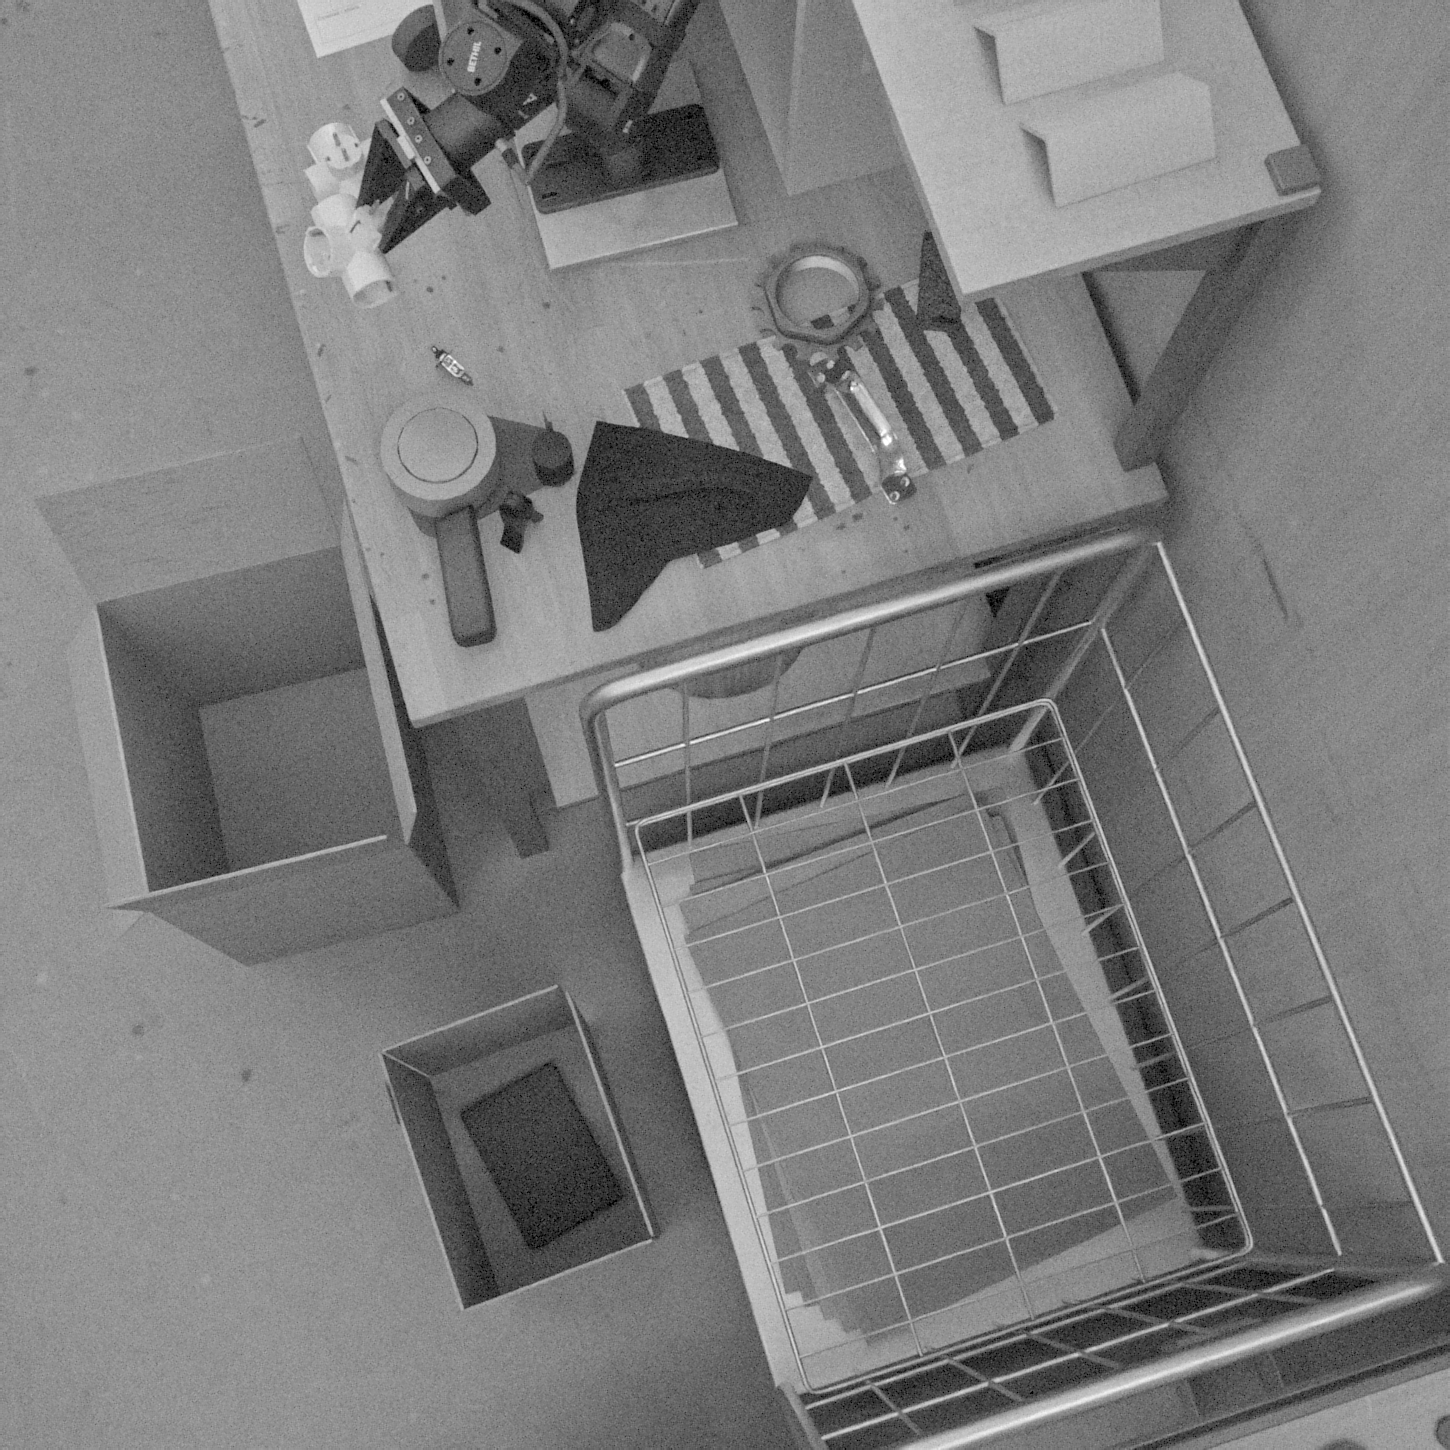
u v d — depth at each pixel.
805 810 2.496
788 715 1.957
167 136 2.929
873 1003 2.393
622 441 1.835
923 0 1.375
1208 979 2.231
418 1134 2.255
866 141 1.846
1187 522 1.857
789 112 1.785
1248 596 1.759
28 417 2.813
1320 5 1.313
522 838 2.524
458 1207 2.386
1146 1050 2.583
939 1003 2.393
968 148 1.345
